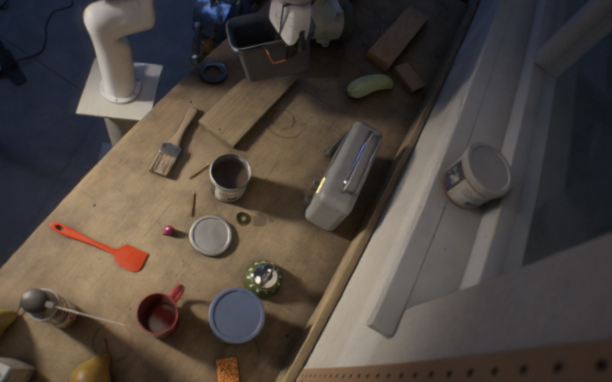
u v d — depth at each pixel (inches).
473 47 43.60
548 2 34.39
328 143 44.10
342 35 48.28
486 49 30.42
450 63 50.82
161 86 83.15
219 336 28.35
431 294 19.76
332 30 47.26
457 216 22.30
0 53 75.66
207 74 43.87
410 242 20.73
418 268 20.20
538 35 31.05
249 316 29.61
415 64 53.99
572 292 9.23
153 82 45.90
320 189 34.98
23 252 30.97
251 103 42.78
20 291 29.65
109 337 30.22
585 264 9.34
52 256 31.55
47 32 81.45
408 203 31.27
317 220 37.49
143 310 30.78
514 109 27.35
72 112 75.08
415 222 21.43
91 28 33.72
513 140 24.52
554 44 26.76
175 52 88.02
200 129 40.64
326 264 38.01
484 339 11.63
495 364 9.10
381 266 27.81
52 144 71.19
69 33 82.85
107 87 41.98
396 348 17.26
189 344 31.74
